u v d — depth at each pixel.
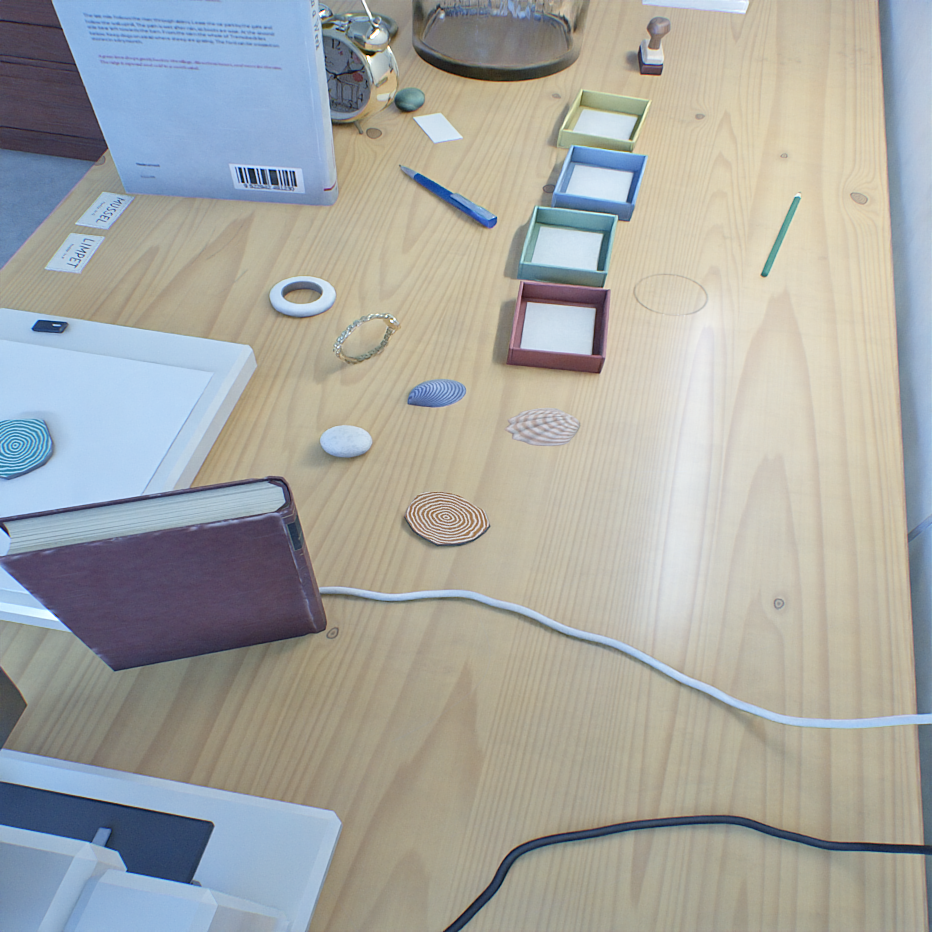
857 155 1.012
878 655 0.633
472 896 0.527
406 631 0.629
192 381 0.714
